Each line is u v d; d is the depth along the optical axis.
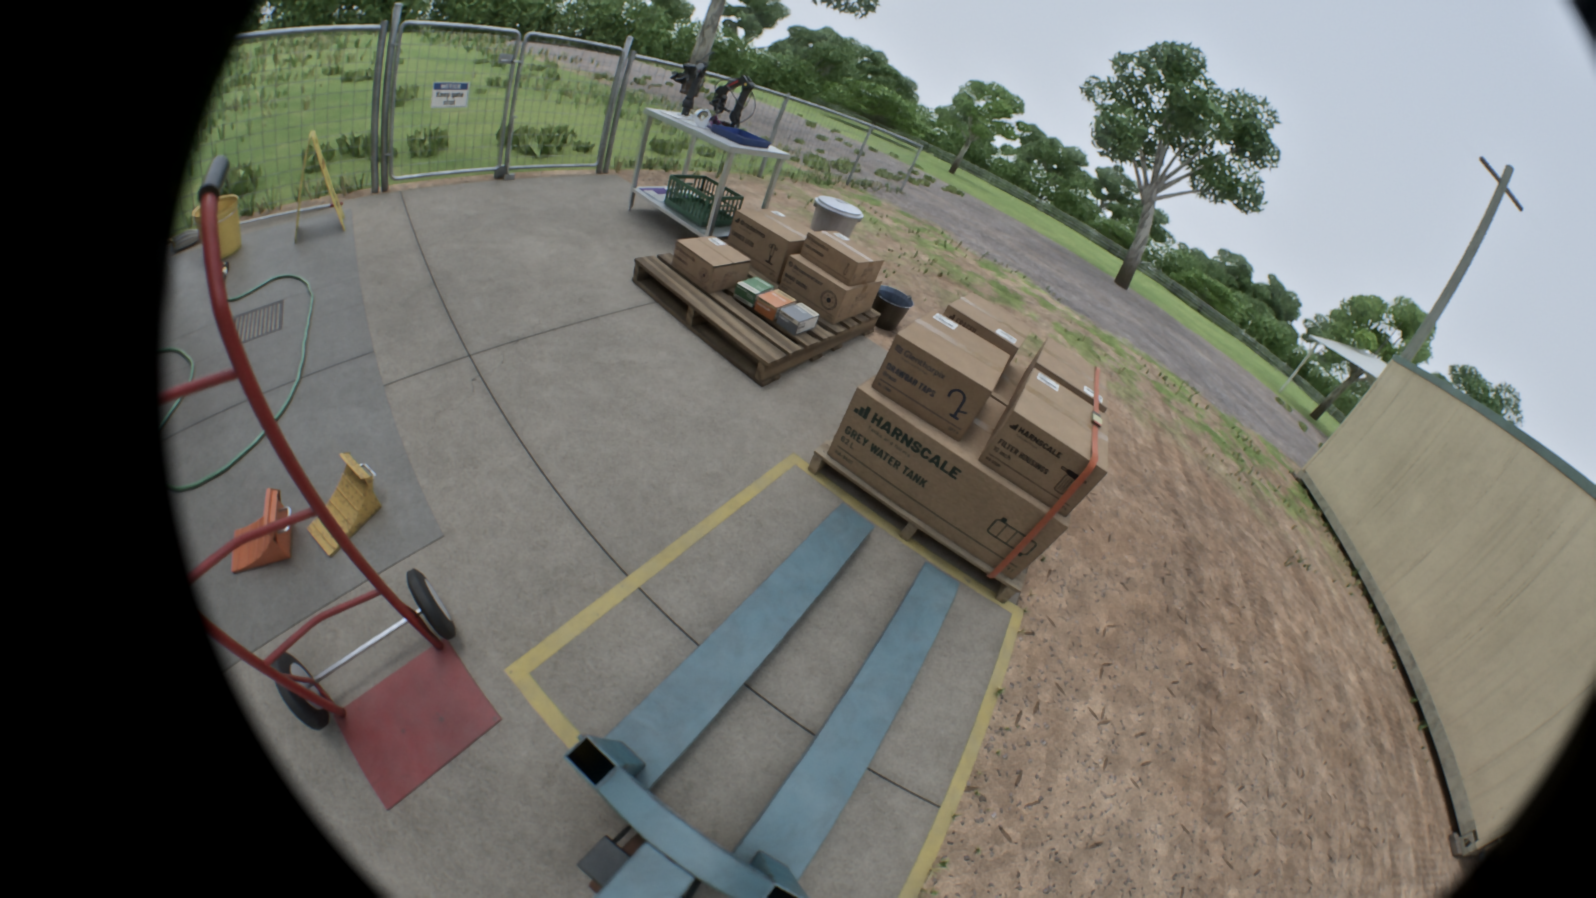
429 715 0.424
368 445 0.748
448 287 1.428
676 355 1.920
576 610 0.871
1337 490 4.382
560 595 0.875
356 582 0.491
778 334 2.193
